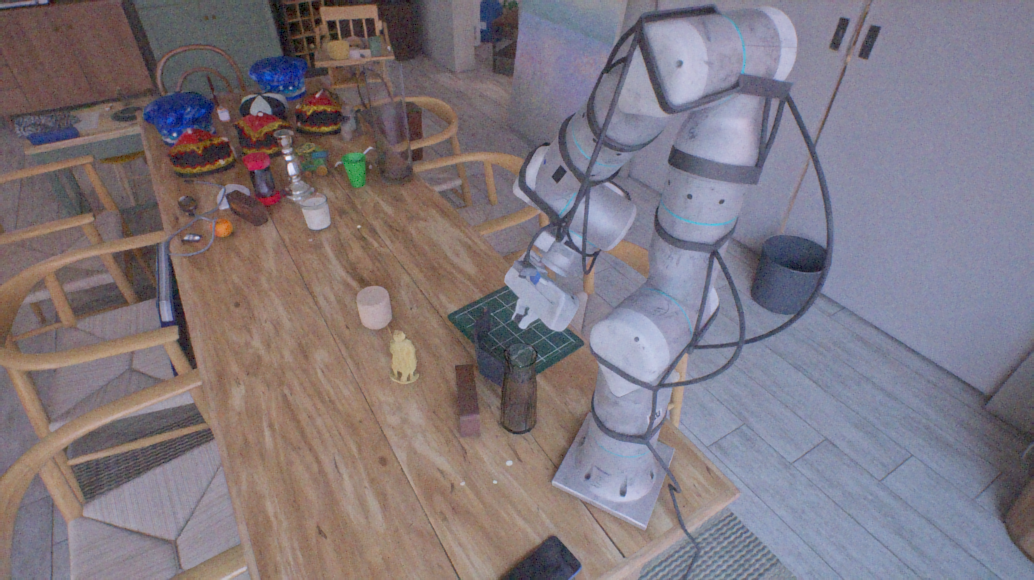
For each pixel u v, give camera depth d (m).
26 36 3.821
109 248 1.788
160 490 1.410
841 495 1.887
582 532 1.007
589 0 3.181
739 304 0.709
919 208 2.192
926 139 2.092
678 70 0.574
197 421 2.110
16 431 2.081
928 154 2.103
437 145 3.955
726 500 1.061
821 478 1.937
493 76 5.052
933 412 2.156
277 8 4.732
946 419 2.131
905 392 2.232
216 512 1.379
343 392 1.254
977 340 2.171
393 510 1.037
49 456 1.214
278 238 1.722
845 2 2.174
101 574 1.260
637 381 0.814
